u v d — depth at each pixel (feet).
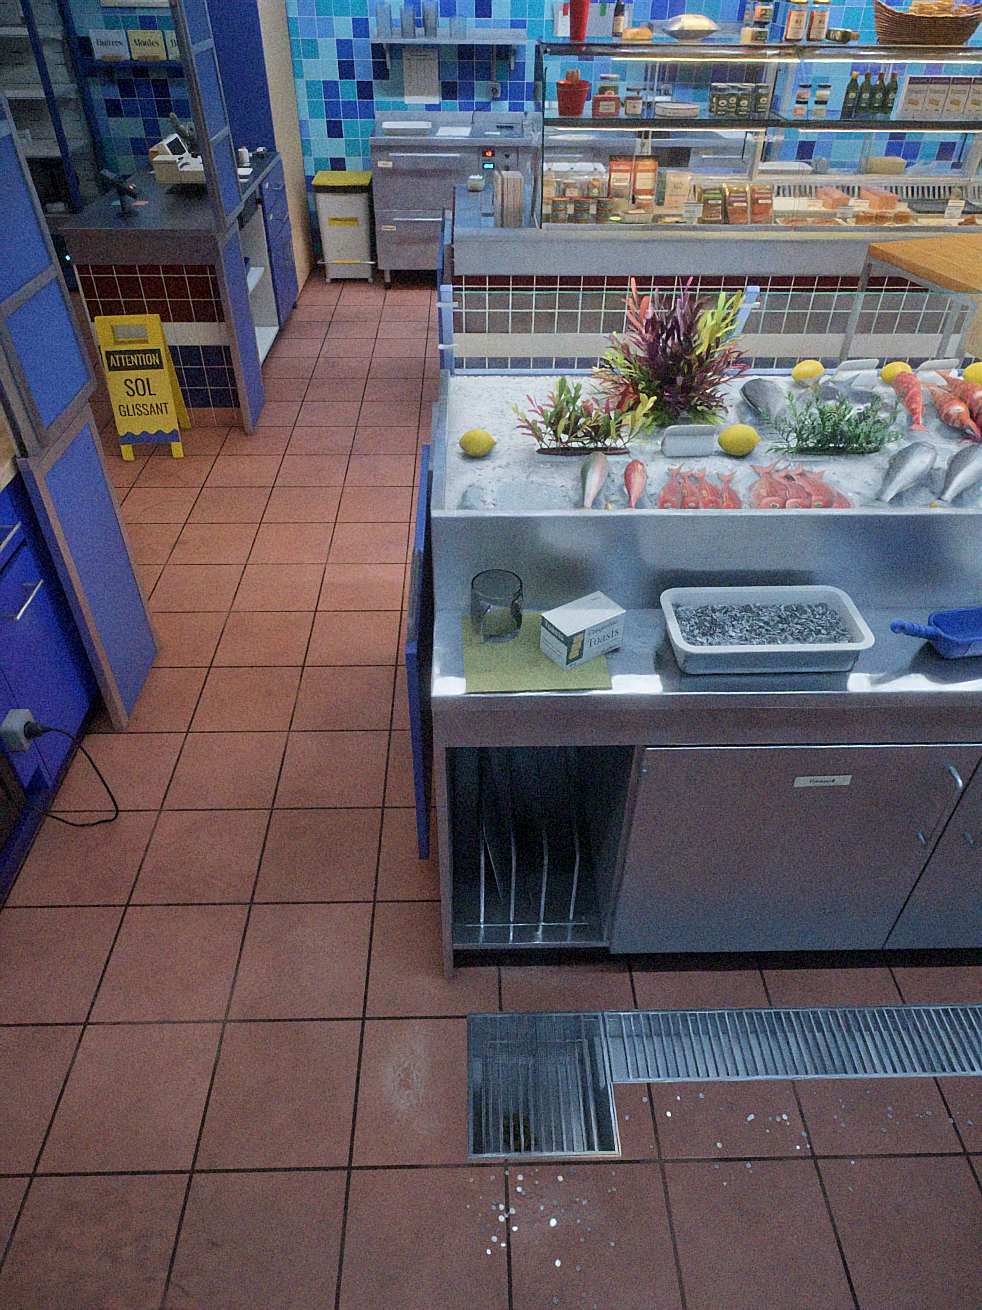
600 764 6.328
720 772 5.045
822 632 4.755
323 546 11.105
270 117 16.018
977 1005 6.383
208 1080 5.910
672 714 4.761
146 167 15.080
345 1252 5.144
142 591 8.975
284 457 12.993
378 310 18.164
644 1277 5.062
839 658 4.623
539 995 6.408
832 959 6.658
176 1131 5.656
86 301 12.563
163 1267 5.077
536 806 7.207
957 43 12.175
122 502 11.917
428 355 16.229
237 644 9.551
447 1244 5.181
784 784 5.124
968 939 6.214
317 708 8.771
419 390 14.968
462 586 5.010
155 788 7.928
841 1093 5.883
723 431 5.655
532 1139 5.641
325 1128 5.679
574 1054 6.094
